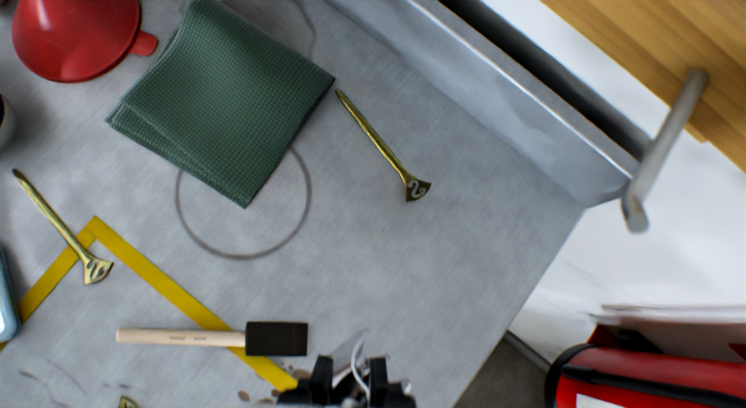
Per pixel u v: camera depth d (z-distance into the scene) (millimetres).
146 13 443
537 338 1137
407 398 199
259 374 399
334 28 462
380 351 415
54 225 398
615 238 552
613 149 380
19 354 379
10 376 375
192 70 429
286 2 461
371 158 444
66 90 422
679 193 418
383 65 462
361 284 423
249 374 399
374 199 438
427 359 418
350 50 460
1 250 382
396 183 443
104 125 420
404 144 450
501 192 453
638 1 176
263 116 423
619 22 189
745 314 494
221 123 423
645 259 544
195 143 420
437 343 422
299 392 198
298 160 436
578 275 701
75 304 391
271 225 423
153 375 389
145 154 420
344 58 458
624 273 604
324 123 445
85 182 410
